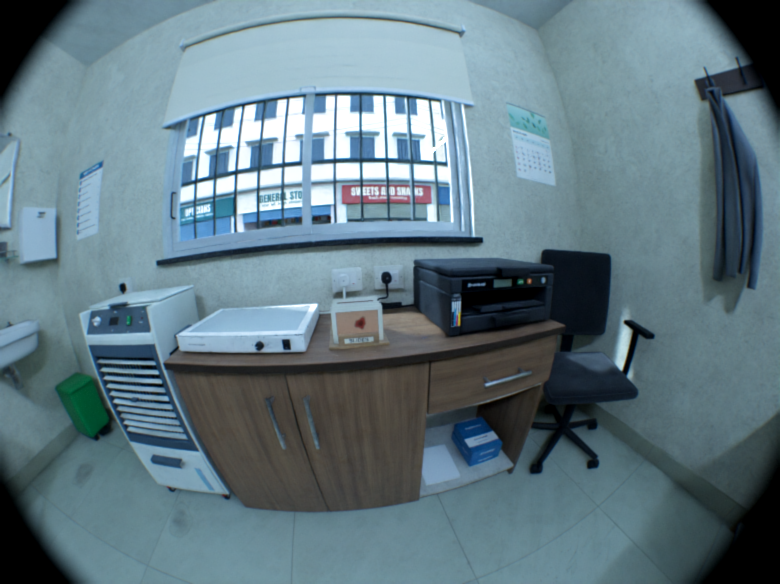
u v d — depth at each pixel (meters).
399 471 0.657
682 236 0.495
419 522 0.654
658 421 0.555
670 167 0.470
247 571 0.347
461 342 0.607
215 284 0.864
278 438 0.516
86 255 0.640
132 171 0.653
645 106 0.465
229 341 0.529
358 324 0.611
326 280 0.951
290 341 0.553
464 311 0.653
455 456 0.927
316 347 0.606
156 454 0.514
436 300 0.710
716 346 0.321
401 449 0.636
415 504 0.746
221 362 0.491
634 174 0.689
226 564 0.343
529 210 1.058
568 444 0.889
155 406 0.511
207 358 0.503
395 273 0.952
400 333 0.694
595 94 0.723
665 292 0.618
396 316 0.855
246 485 0.576
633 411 0.730
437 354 0.571
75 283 0.632
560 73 0.883
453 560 0.462
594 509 0.466
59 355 0.524
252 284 0.897
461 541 0.539
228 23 0.563
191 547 0.346
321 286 0.951
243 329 0.582
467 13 0.770
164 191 0.740
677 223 0.510
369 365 0.544
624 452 0.664
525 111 0.957
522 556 0.404
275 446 0.564
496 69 0.883
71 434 0.431
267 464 0.571
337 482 0.626
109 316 0.448
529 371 0.621
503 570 0.372
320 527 0.619
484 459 0.859
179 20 0.440
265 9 0.586
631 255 0.811
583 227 1.122
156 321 0.505
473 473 0.809
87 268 0.654
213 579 0.259
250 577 0.327
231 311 0.762
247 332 0.555
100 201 0.618
